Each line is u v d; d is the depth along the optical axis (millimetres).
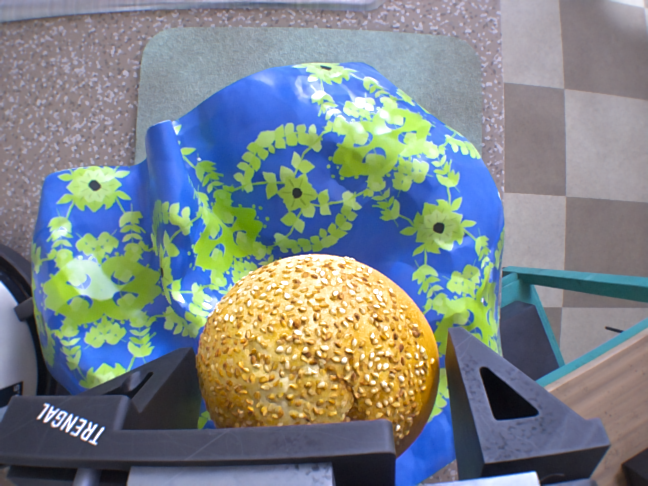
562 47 1246
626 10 1244
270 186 278
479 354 133
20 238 341
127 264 272
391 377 131
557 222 1254
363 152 278
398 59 335
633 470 489
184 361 140
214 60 335
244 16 339
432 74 336
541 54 1246
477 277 280
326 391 127
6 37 338
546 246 1255
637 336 517
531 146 1250
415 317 143
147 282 274
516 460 107
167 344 256
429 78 336
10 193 340
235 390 129
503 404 129
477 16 340
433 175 277
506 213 1253
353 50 335
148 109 335
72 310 255
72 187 266
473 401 121
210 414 141
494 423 115
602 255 1256
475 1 339
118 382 125
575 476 115
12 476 99
